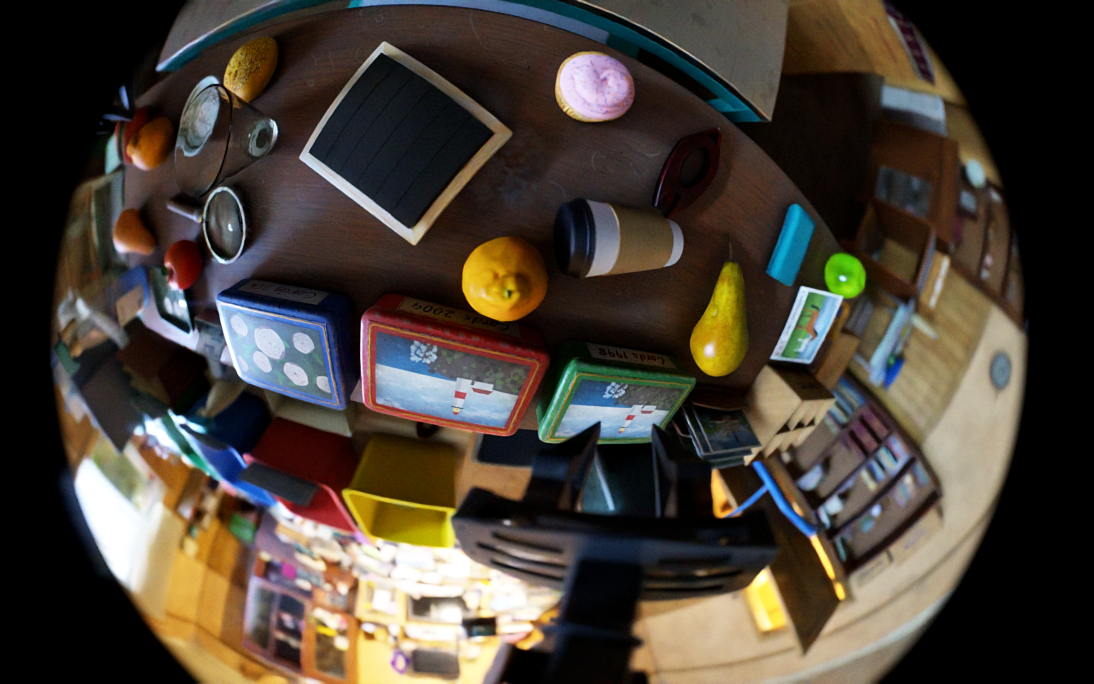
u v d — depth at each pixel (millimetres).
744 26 124
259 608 873
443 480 618
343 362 236
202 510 1074
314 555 1605
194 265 147
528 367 254
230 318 173
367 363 228
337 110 131
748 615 1212
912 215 465
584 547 87
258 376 215
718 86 197
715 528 84
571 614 65
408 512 794
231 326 178
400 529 730
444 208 208
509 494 2002
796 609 608
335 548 1755
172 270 122
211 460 430
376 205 190
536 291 206
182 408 350
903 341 726
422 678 1192
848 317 1183
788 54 431
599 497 990
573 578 80
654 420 330
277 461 450
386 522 729
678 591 82
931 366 535
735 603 1438
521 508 113
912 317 633
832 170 864
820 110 659
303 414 551
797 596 694
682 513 96
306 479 453
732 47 148
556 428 308
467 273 204
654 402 310
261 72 80
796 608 614
